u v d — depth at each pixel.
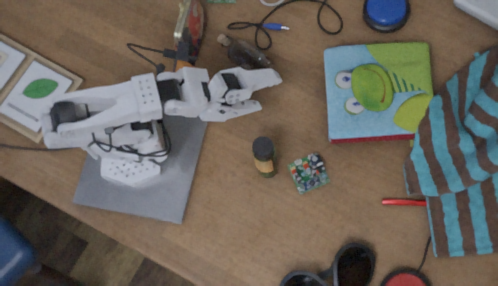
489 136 1.018
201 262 1.030
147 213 1.053
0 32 1.192
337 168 1.063
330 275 1.002
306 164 1.057
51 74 1.141
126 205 1.060
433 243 1.006
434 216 1.015
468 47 1.114
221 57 1.142
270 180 1.065
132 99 0.894
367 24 1.134
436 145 1.031
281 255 1.025
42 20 1.193
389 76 1.062
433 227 1.011
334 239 1.026
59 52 1.170
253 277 1.017
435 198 1.023
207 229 1.047
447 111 1.034
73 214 1.072
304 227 1.036
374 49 1.088
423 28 1.131
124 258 1.809
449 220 1.013
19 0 1.211
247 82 0.948
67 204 1.077
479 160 0.983
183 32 1.085
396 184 1.047
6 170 1.105
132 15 1.183
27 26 1.192
